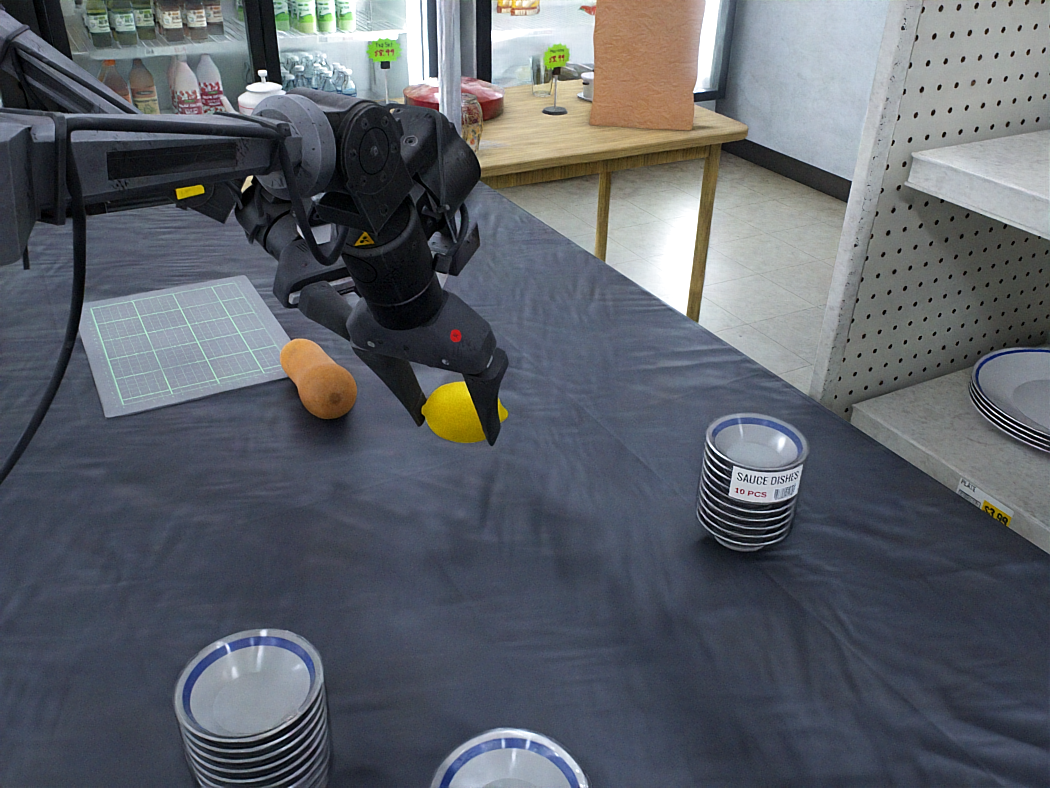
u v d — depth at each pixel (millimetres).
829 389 1094
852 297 1035
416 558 793
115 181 403
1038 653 717
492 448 937
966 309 1154
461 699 665
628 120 2326
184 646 702
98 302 1194
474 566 786
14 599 739
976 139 1010
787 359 2860
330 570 777
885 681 689
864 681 689
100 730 635
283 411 987
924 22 892
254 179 901
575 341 1140
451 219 671
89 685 668
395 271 595
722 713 660
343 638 712
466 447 938
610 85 2282
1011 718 663
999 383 1084
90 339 1108
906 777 619
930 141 976
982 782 617
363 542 809
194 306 1191
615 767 620
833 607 754
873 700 674
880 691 681
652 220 3869
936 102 953
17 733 631
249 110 2110
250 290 1236
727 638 722
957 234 1073
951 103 964
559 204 4008
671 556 803
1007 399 1059
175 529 818
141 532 813
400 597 752
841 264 1014
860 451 949
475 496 869
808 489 891
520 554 801
